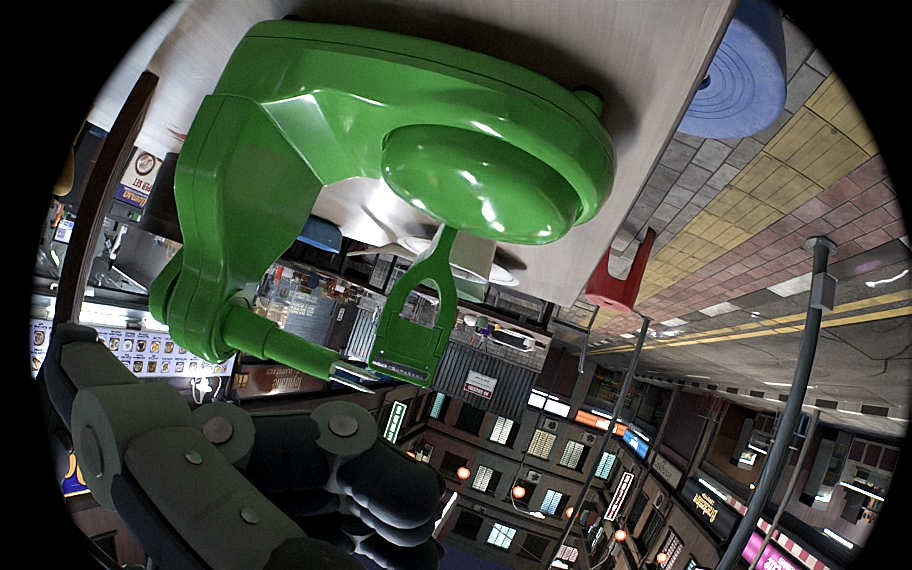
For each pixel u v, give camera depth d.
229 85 0.109
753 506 1.154
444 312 0.211
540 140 0.123
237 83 0.110
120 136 0.181
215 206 0.122
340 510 0.074
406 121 0.132
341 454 0.058
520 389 7.828
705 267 2.140
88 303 2.861
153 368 4.130
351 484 0.059
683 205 1.565
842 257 1.138
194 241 0.137
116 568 0.120
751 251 1.630
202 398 5.113
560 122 0.122
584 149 0.130
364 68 0.115
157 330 4.094
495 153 0.129
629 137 0.159
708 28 0.076
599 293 2.022
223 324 0.155
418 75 0.116
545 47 0.120
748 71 0.311
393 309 0.205
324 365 0.163
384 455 0.061
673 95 0.116
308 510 0.067
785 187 1.016
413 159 0.138
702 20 0.074
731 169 1.122
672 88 0.113
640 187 0.203
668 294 3.066
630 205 0.232
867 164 0.617
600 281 2.027
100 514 3.228
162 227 0.448
